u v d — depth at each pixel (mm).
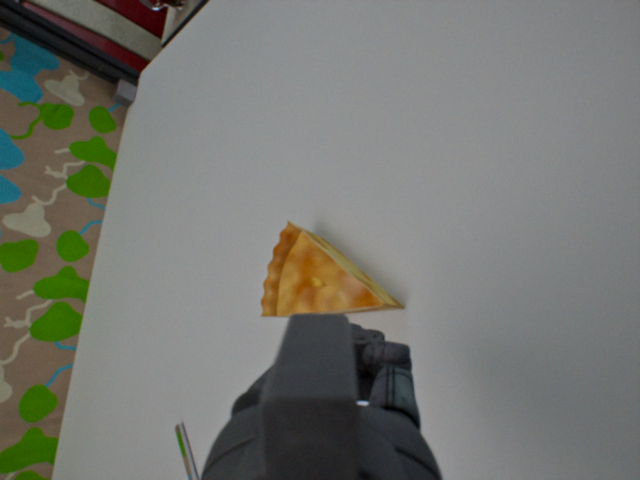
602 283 157
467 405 182
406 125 249
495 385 176
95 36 1153
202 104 491
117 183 671
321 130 309
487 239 195
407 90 256
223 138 426
